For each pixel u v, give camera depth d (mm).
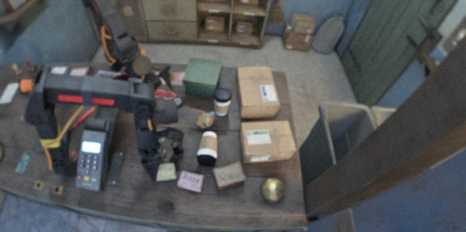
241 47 2402
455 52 191
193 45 2373
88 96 401
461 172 178
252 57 2327
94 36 2141
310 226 599
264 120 839
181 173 672
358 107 898
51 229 1210
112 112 681
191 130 791
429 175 229
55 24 1470
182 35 2217
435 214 208
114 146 729
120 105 460
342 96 2127
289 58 2376
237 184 686
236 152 757
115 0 1820
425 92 248
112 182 651
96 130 607
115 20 608
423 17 1138
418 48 1232
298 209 658
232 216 635
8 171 613
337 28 2188
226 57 2294
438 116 224
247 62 2275
